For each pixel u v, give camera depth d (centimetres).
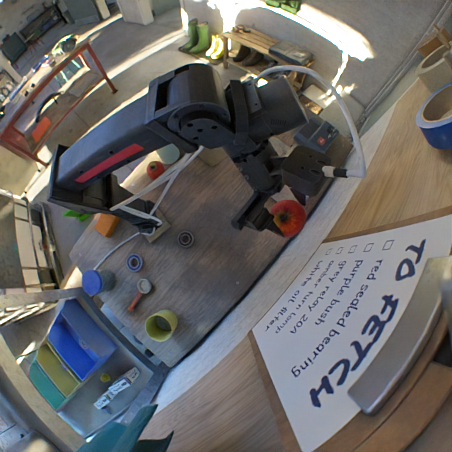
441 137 9.8
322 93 159.6
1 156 106.1
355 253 16.6
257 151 24.8
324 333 12.3
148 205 53.8
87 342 47.1
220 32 169.5
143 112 17.7
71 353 49.6
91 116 177.7
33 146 141.2
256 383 16.8
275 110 18.7
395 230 12.5
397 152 24.5
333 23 90.0
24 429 11.7
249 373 19.7
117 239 68.4
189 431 15.8
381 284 10.5
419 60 51.4
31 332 137.4
